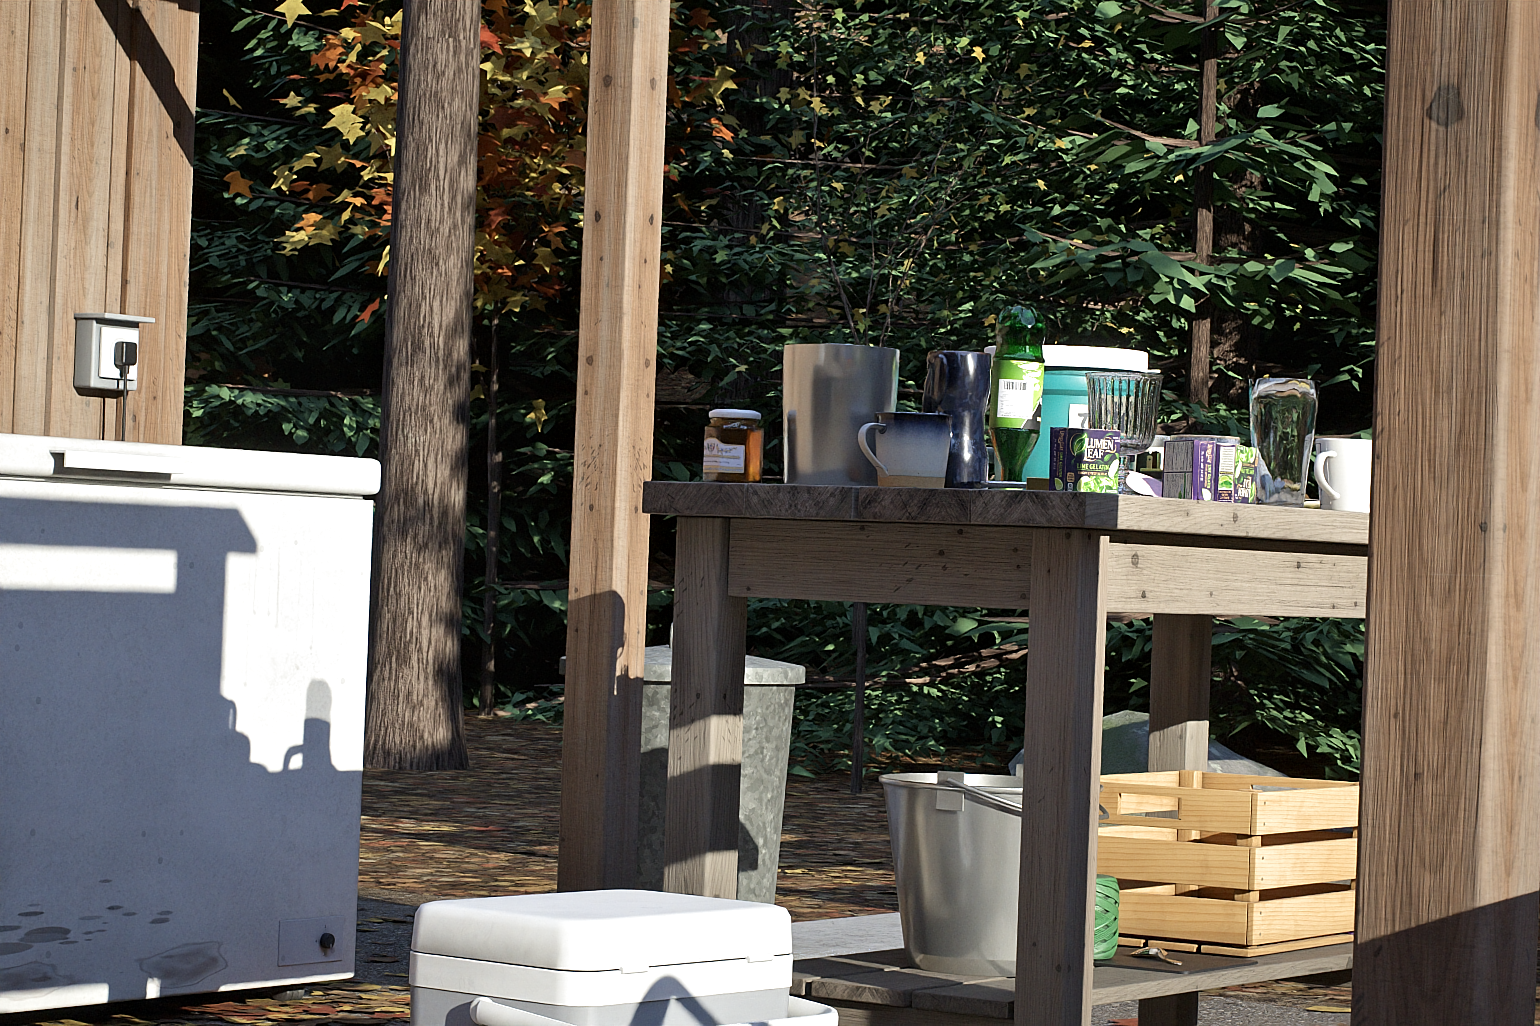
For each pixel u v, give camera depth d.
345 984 6.238
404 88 12.707
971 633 12.371
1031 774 4.225
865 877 8.838
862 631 12.214
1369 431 11.838
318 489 5.915
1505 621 2.379
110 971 5.566
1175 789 4.872
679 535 4.503
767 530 4.448
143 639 5.605
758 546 4.455
